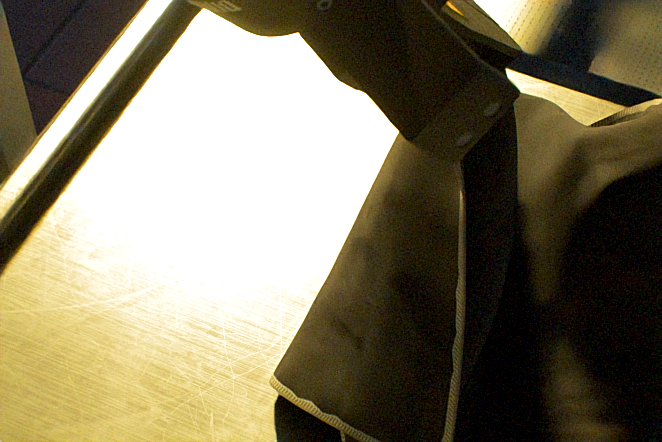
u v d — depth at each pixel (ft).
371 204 1.827
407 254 1.734
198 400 1.958
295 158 2.206
